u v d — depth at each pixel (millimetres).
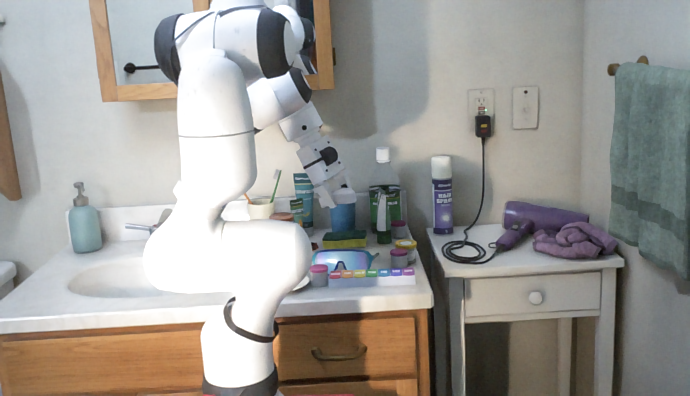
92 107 1916
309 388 1519
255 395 1100
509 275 1685
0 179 1849
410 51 1901
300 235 1077
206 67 1005
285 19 1084
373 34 1888
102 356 1490
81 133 1931
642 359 1642
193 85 1005
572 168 1986
